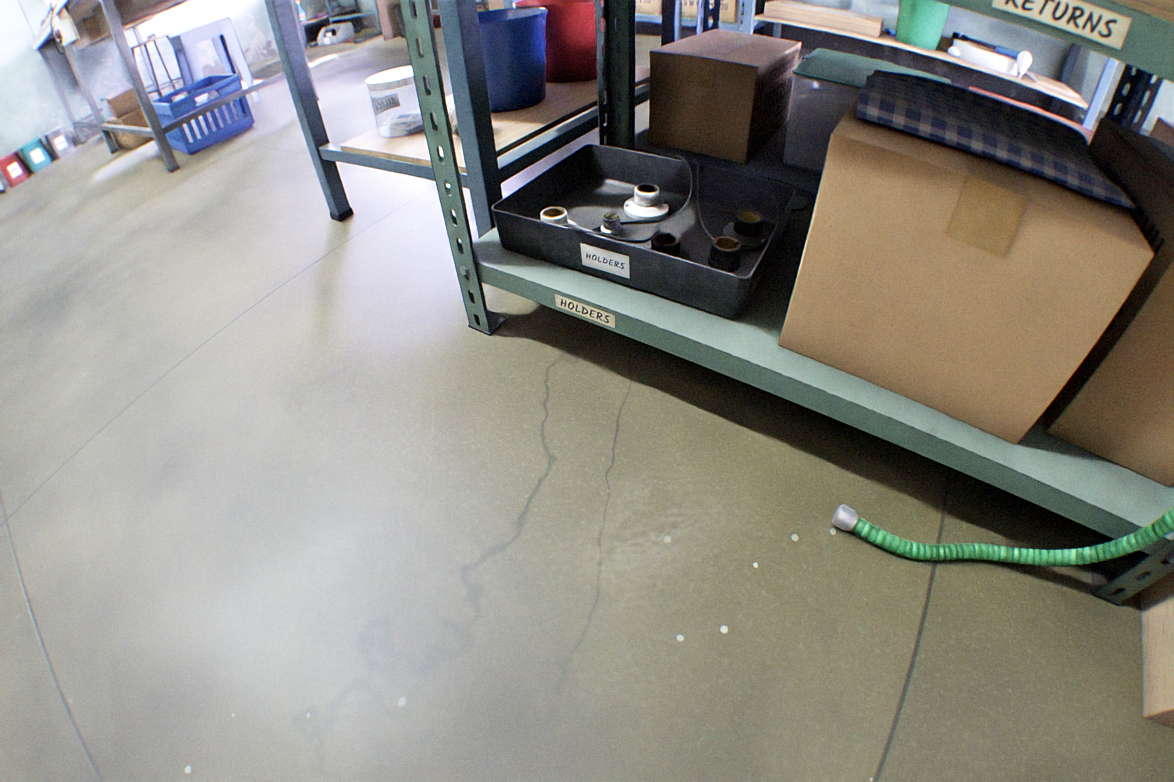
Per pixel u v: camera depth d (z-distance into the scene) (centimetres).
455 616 43.1
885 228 35.3
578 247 55.7
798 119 76.6
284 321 74.8
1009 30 157.2
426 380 64.3
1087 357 34.8
